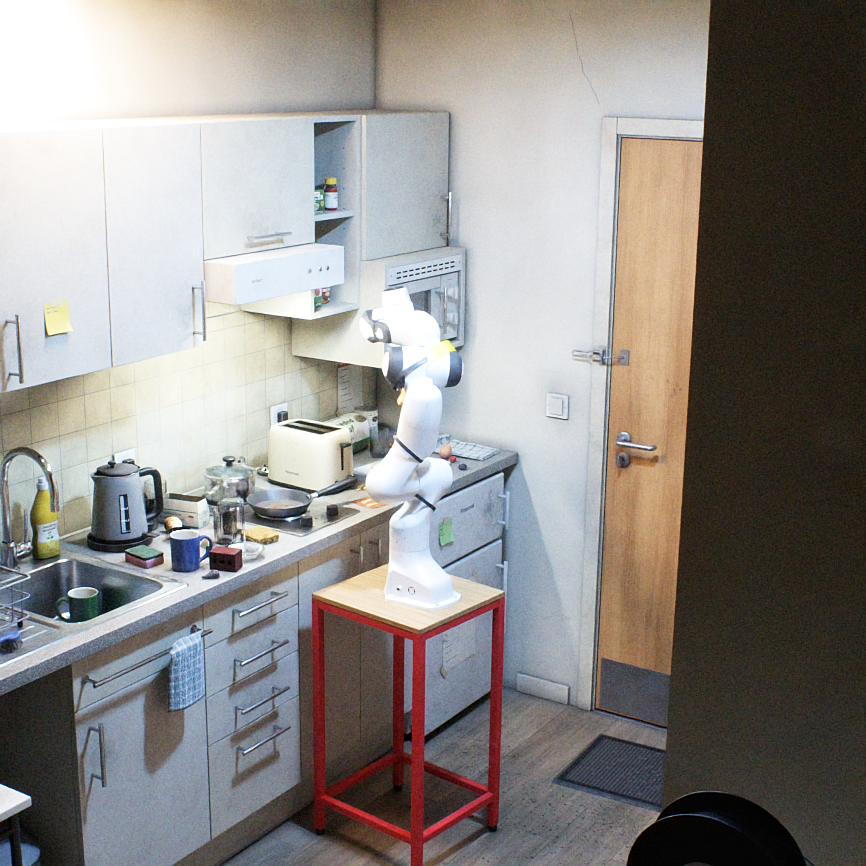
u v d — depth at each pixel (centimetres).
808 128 166.4
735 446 180.1
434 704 471.8
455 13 471.4
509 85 466.2
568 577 494.2
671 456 463.0
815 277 169.8
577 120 455.7
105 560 380.7
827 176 166.4
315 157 451.0
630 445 462.7
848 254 167.1
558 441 484.9
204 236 385.7
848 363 169.8
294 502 428.4
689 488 184.8
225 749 384.2
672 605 474.4
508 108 468.2
